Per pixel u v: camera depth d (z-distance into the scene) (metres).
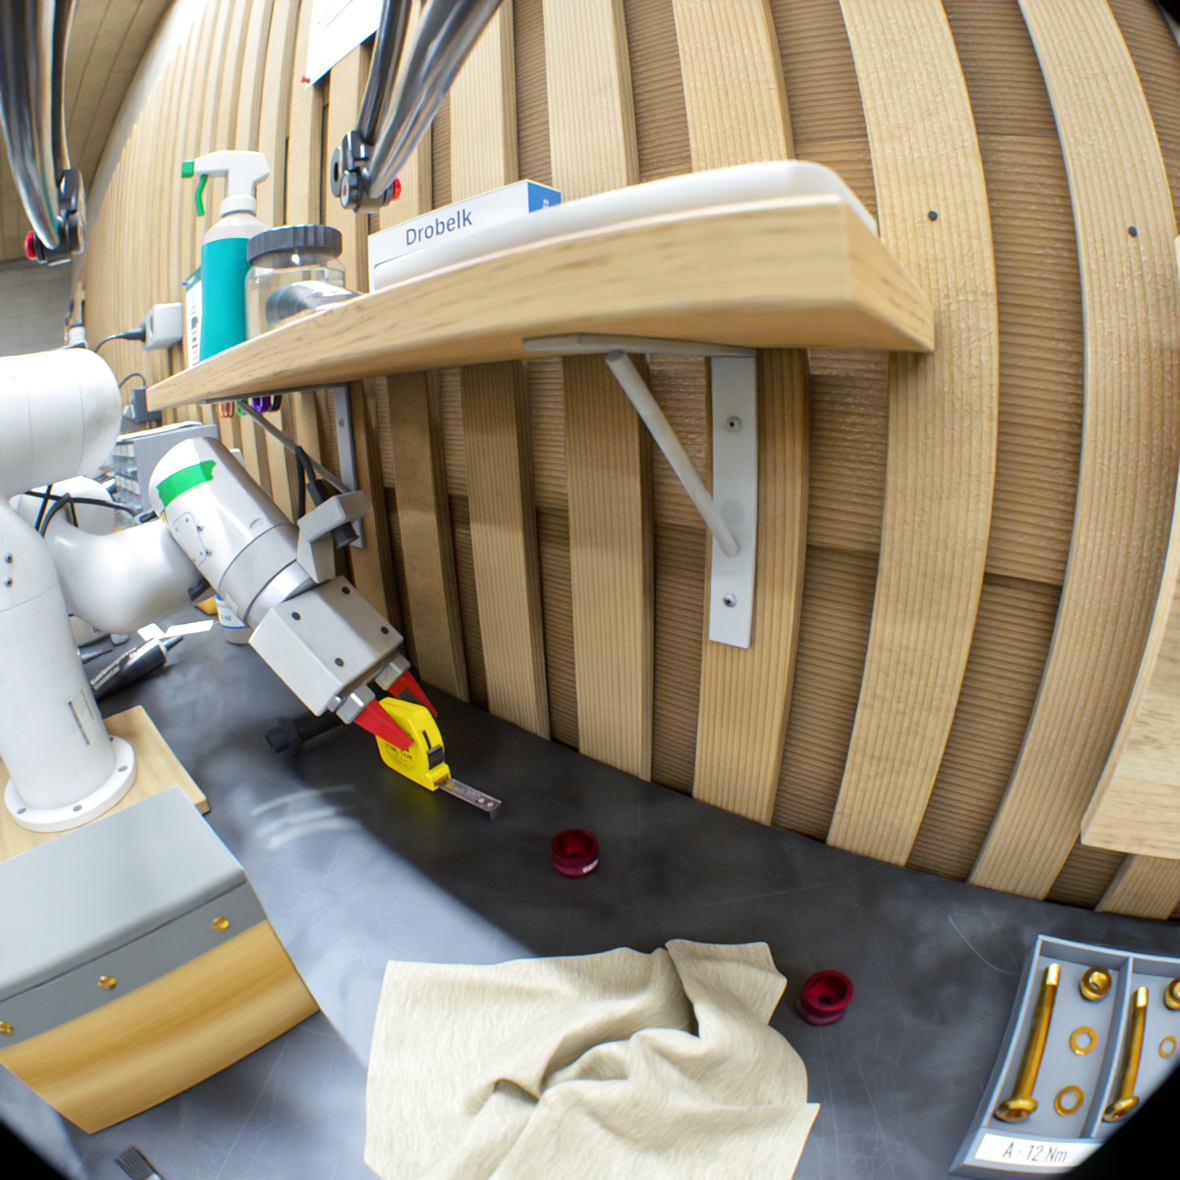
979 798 0.255
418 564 0.503
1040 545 0.215
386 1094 0.160
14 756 0.262
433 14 0.116
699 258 0.111
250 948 0.177
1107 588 0.184
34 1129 0.072
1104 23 0.097
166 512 0.356
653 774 0.410
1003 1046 0.136
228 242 0.374
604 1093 0.140
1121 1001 0.119
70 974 0.112
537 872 0.305
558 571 0.423
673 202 0.126
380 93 0.211
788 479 0.281
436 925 0.265
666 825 0.338
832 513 0.284
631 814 0.351
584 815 0.353
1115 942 0.160
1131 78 0.104
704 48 0.235
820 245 0.095
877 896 0.254
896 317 0.132
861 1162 0.112
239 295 0.392
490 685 0.478
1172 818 0.139
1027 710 0.232
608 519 0.360
